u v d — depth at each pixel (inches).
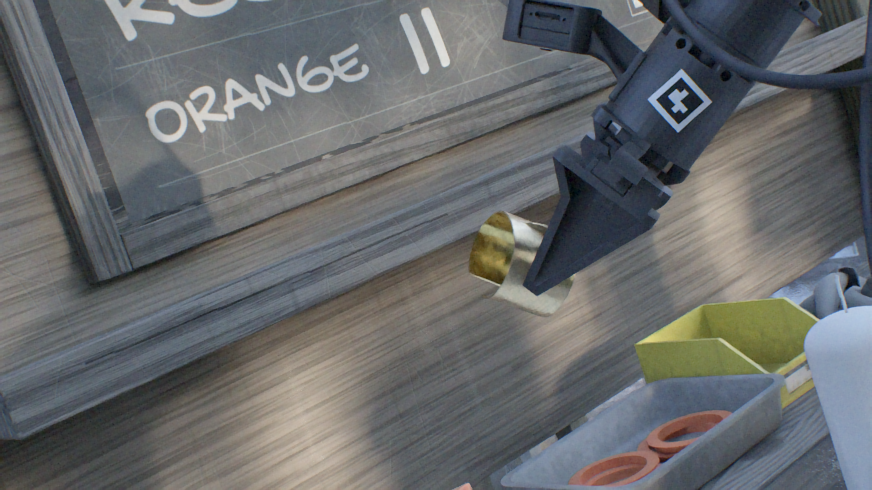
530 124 50.22
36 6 37.17
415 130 45.38
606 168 23.43
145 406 38.27
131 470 37.73
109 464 37.31
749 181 58.88
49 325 36.69
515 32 25.94
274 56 42.28
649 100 25.30
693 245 55.70
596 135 26.53
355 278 38.42
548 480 41.89
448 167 47.20
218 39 40.97
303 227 42.73
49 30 37.33
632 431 44.71
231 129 40.86
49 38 37.30
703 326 49.90
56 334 36.79
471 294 47.12
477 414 46.57
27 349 36.19
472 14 48.30
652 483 36.89
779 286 59.33
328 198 43.54
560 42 25.82
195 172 39.82
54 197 37.27
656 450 42.02
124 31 38.87
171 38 39.88
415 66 46.15
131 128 38.61
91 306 37.58
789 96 61.80
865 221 20.14
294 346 41.91
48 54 36.89
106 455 37.29
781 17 24.65
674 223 55.07
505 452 47.21
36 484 35.86
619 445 44.15
